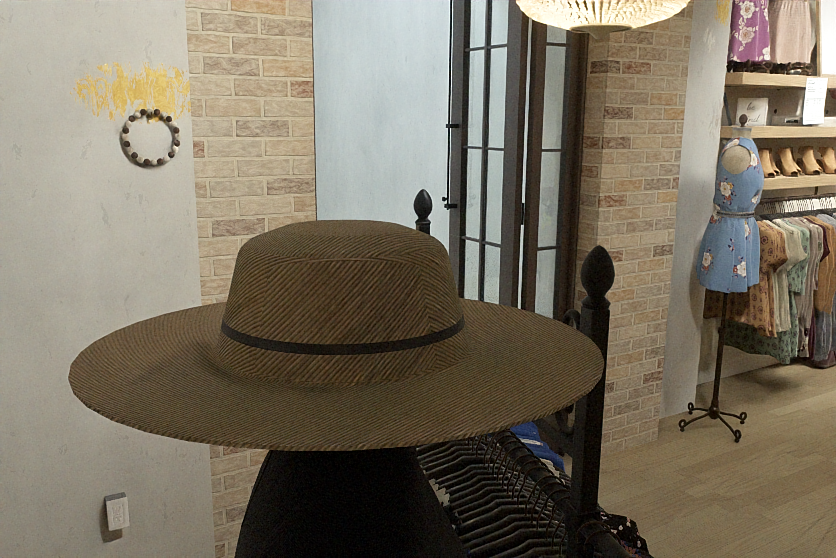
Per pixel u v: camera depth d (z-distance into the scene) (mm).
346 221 616
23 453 2495
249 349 532
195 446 2807
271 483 572
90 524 2656
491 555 1120
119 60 2423
